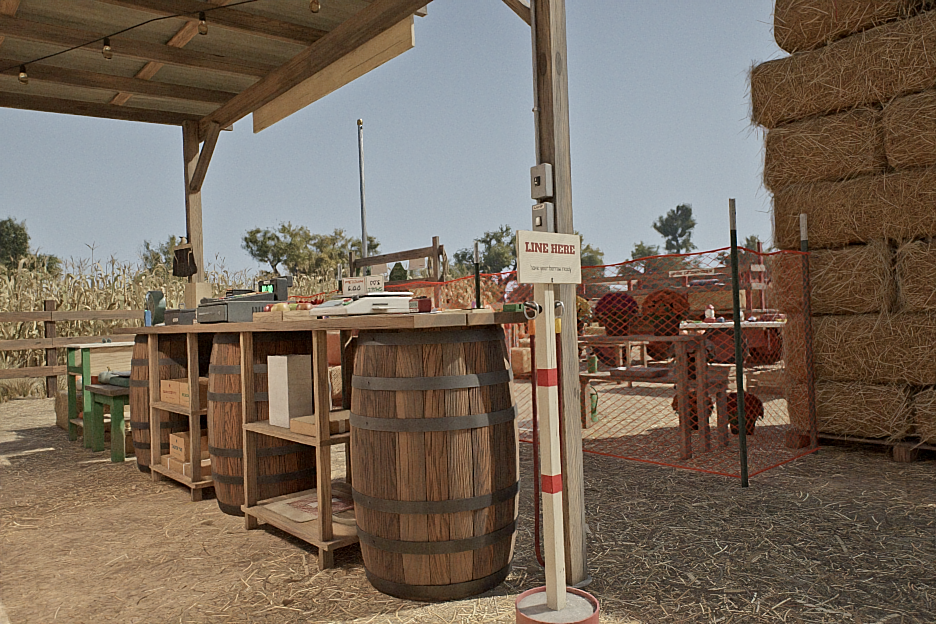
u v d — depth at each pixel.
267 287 3.272
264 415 3.034
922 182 3.569
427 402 2.052
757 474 3.514
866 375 3.797
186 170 4.755
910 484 3.254
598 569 2.291
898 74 3.661
